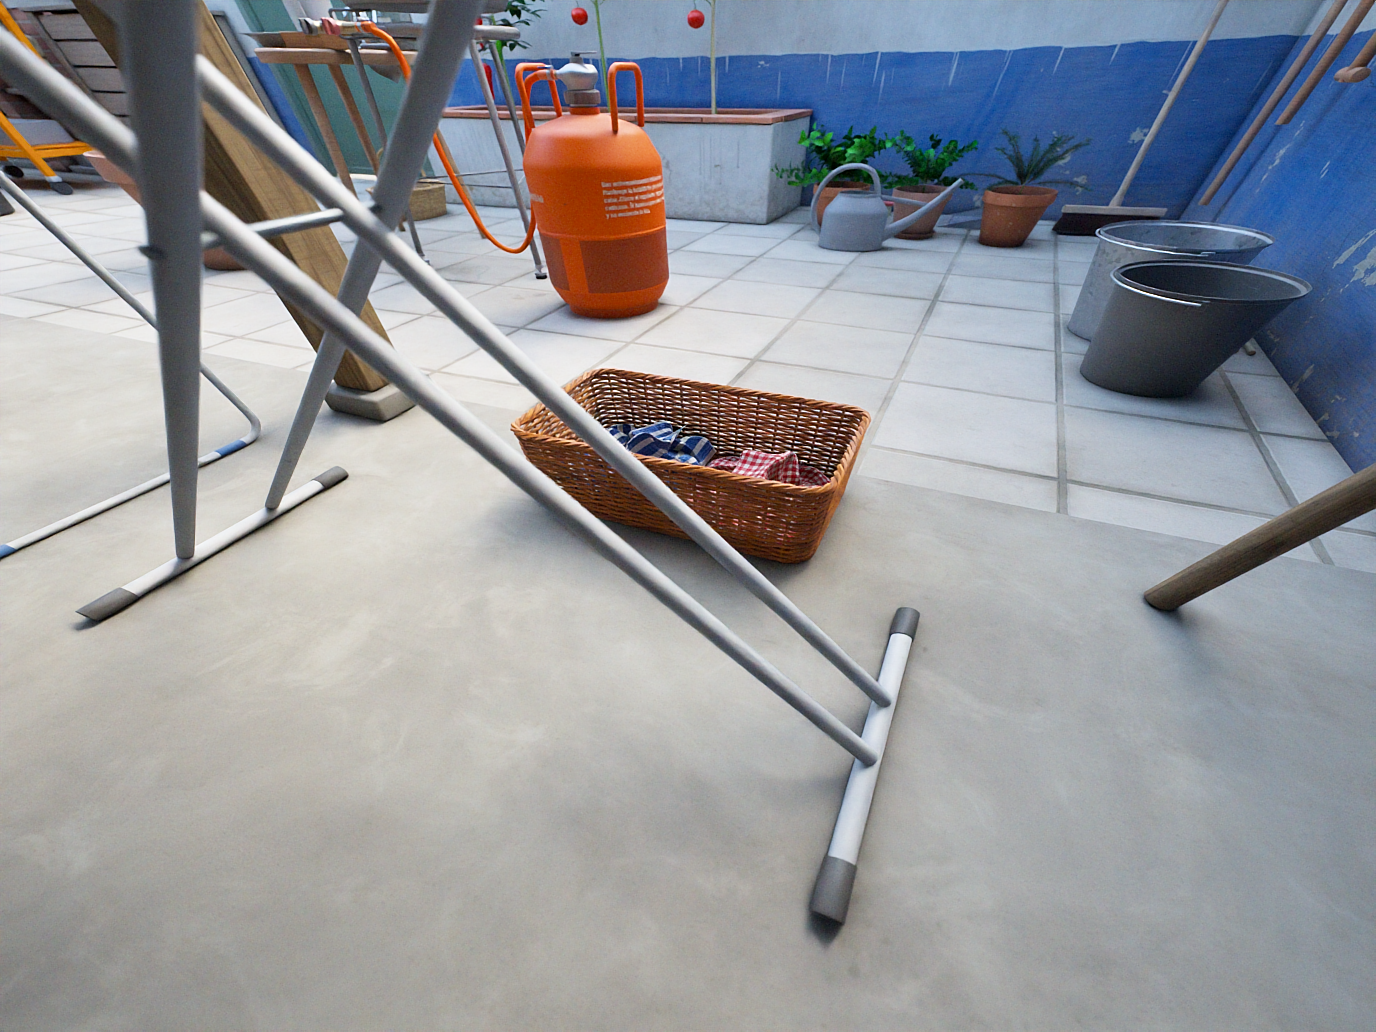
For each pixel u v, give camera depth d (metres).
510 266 1.855
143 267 1.872
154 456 0.962
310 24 1.211
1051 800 0.501
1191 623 0.655
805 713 0.464
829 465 0.852
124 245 2.097
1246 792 0.507
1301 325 1.160
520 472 0.341
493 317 1.476
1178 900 0.444
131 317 1.500
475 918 0.437
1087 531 0.784
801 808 0.497
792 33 2.151
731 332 1.371
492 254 1.979
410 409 1.083
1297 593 0.691
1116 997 0.400
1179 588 0.638
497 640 0.646
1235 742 0.542
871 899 0.443
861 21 2.061
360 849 0.476
